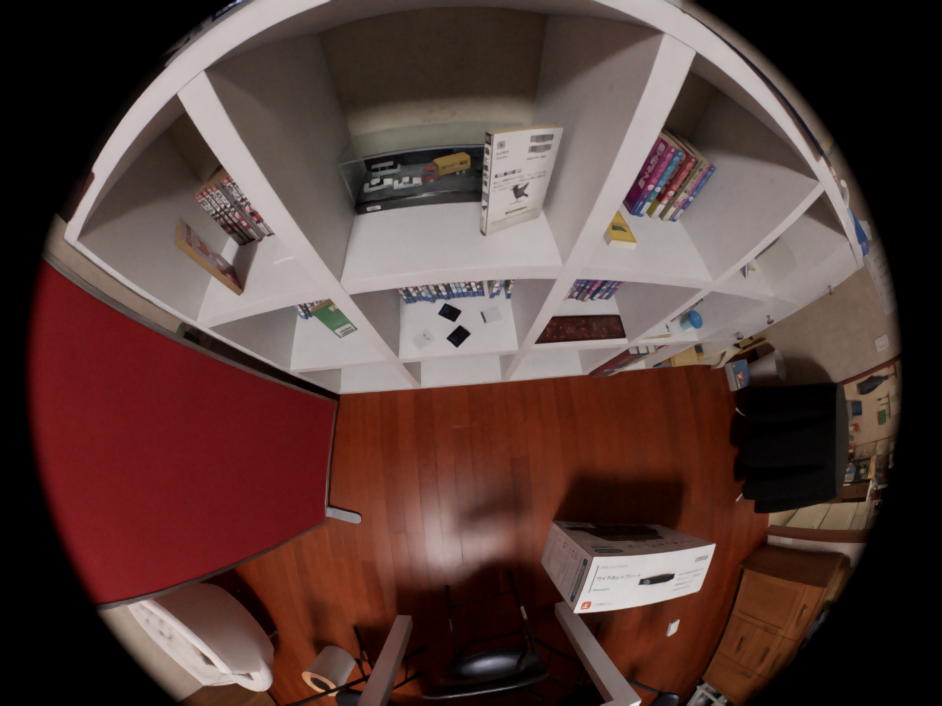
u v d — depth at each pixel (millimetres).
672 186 299
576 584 568
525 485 995
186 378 336
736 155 169
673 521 903
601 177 200
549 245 362
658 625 708
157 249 208
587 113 172
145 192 128
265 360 604
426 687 662
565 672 671
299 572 864
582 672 454
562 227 327
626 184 194
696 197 323
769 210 160
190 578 223
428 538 938
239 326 485
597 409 1074
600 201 225
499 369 1093
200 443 368
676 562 518
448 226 373
